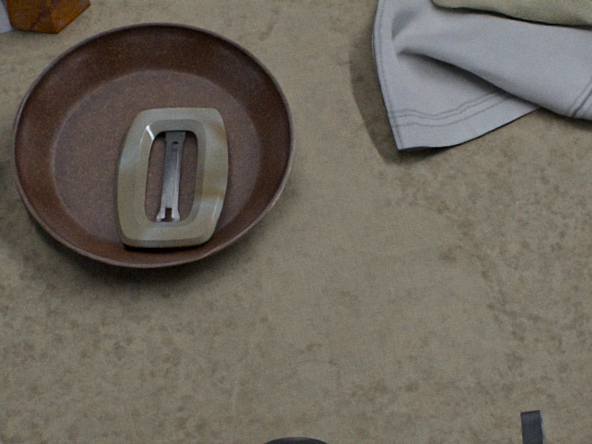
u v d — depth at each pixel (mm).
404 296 685
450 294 686
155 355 668
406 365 668
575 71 736
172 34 734
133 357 667
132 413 654
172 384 661
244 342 672
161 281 687
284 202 710
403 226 704
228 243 670
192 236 680
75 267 690
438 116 731
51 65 718
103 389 659
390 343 673
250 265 692
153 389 660
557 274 692
